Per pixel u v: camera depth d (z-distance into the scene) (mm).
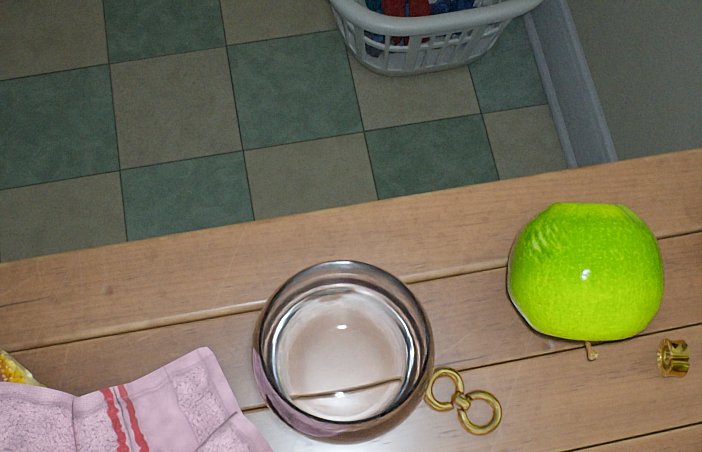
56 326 434
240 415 382
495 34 1421
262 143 1466
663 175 476
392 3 1391
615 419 429
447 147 1477
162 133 1465
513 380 434
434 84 1518
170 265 447
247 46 1529
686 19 1033
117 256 448
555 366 437
